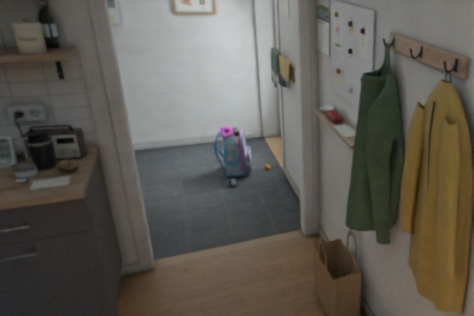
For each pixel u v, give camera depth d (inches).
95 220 86.22
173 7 169.57
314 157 124.79
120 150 101.02
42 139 84.11
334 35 99.77
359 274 97.60
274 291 109.85
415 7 67.22
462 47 57.75
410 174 66.44
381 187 77.96
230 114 194.51
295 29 112.74
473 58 55.95
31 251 80.00
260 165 176.24
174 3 169.25
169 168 168.88
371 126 74.16
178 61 177.67
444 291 65.24
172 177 162.26
